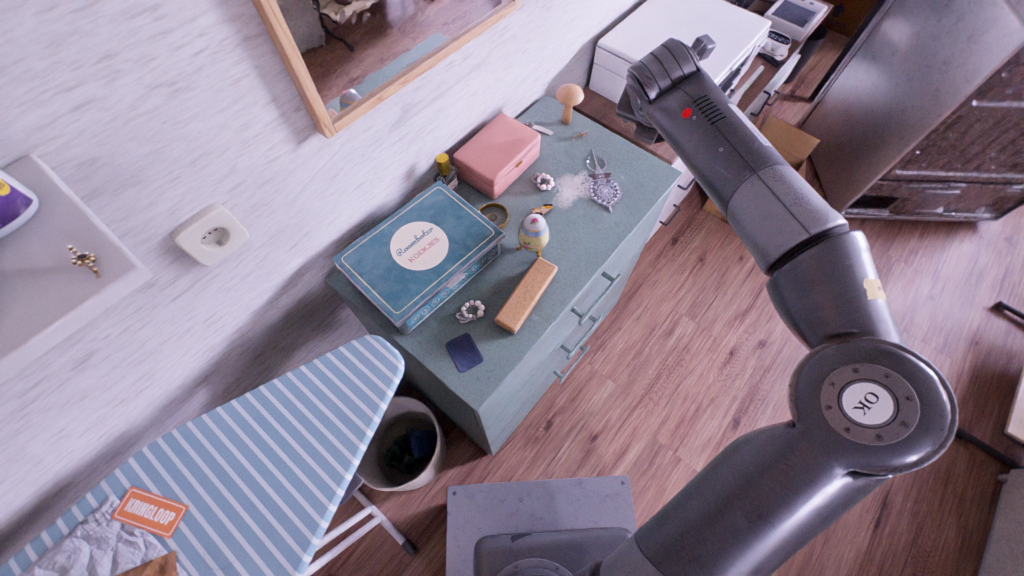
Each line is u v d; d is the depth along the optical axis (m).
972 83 1.380
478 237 0.869
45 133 0.449
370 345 0.781
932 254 1.940
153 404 0.763
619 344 1.709
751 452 0.372
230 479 0.676
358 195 0.861
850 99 1.894
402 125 0.844
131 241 0.577
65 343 0.586
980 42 1.359
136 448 0.791
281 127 0.649
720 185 0.439
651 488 1.476
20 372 0.563
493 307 0.887
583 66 1.286
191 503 0.660
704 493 0.387
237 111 0.586
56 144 0.461
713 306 1.795
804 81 2.454
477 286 0.908
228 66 0.546
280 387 0.743
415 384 1.419
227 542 0.638
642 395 1.620
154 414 0.778
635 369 1.665
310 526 0.650
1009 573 1.264
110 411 0.703
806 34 1.860
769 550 0.354
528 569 0.641
